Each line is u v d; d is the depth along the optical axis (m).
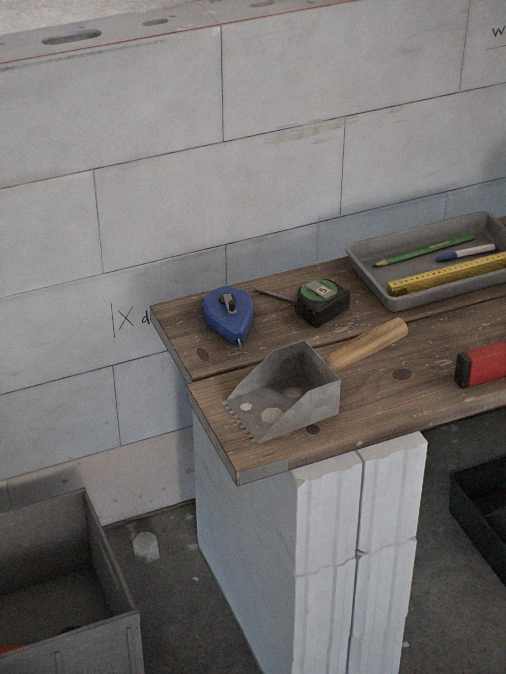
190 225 1.979
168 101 1.823
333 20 1.854
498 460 2.355
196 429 2.077
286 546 1.742
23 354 2.000
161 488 2.330
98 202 1.880
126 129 1.823
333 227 2.108
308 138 1.970
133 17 1.806
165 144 1.867
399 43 1.930
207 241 2.013
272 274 2.116
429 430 2.553
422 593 2.214
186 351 1.786
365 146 2.029
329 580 1.775
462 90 2.040
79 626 2.138
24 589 2.204
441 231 2.005
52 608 2.170
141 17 1.806
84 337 2.031
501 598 2.205
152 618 2.170
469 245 1.999
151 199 1.917
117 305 2.018
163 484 2.326
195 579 2.239
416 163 2.097
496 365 1.714
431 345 1.796
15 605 2.176
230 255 2.052
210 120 1.874
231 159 1.933
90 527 2.136
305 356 1.718
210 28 1.778
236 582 2.083
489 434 2.548
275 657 1.961
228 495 1.984
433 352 1.783
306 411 1.640
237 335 1.780
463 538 2.319
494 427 2.565
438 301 1.882
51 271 1.923
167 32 1.764
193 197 1.948
